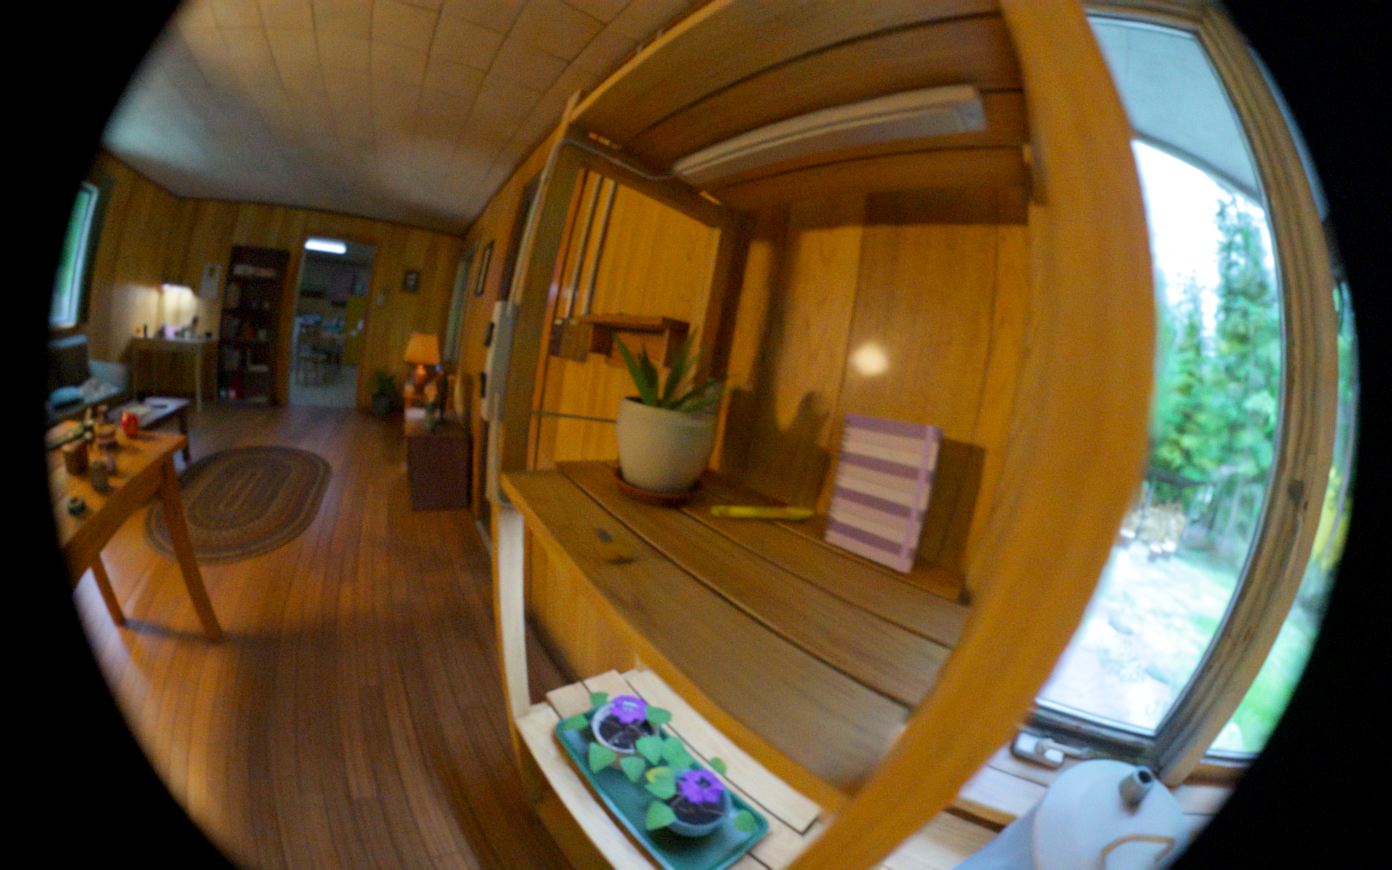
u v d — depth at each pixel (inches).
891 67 7.94
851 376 18.55
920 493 12.02
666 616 8.63
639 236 33.76
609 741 16.16
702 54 9.36
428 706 28.73
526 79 46.54
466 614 48.00
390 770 17.83
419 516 71.59
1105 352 2.40
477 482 77.72
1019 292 12.45
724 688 6.40
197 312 61.16
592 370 38.35
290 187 71.15
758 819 13.00
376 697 25.84
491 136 65.81
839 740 5.05
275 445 71.50
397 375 145.58
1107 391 2.38
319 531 49.68
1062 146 2.44
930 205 15.32
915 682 6.58
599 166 16.42
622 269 35.45
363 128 51.70
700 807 12.35
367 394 135.89
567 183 15.31
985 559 11.28
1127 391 2.21
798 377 20.87
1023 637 2.69
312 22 15.65
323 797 9.60
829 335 19.56
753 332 23.38
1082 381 2.60
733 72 10.11
